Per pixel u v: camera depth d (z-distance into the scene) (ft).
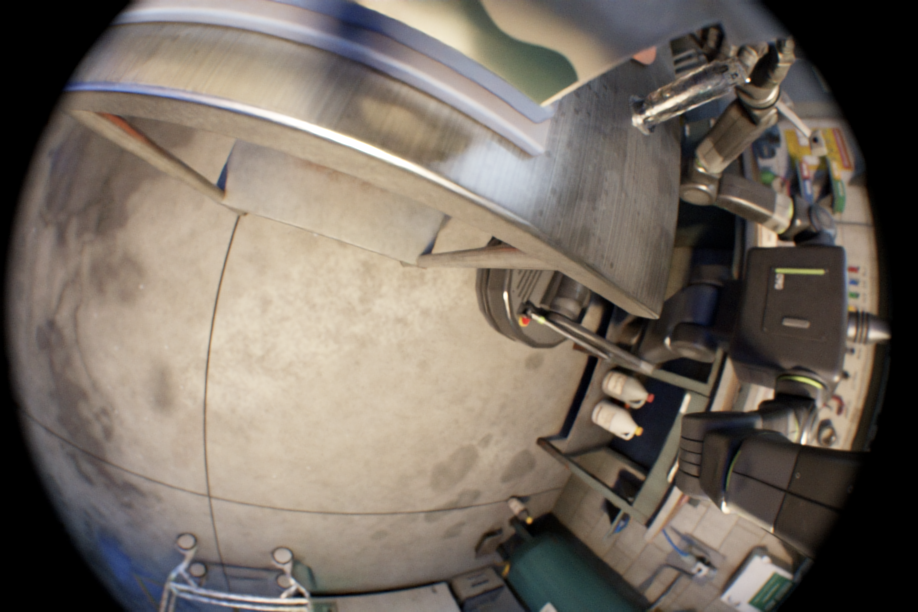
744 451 0.352
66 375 1.343
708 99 0.345
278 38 0.209
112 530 1.505
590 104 0.447
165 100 0.174
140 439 1.988
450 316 3.619
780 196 0.892
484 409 4.155
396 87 0.294
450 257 1.808
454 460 4.102
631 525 3.968
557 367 4.731
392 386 3.436
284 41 0.214
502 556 4.964
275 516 2.947
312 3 0.176
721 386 2.240
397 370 3.429
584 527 4.878
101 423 1.664
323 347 2.987
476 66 0.266
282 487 2.961
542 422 4.858
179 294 2.155
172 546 2.125
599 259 0.513
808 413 0.552
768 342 0.929
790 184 2.348
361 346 3.182
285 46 0.218
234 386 2.573
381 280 3.155
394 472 3.669
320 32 0.209
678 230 4.206
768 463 0.264
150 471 2.046
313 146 0.305
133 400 1.942
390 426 3.517
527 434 4.736
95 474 1.510
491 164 0.374
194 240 2.149
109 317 1.718
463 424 4.034
